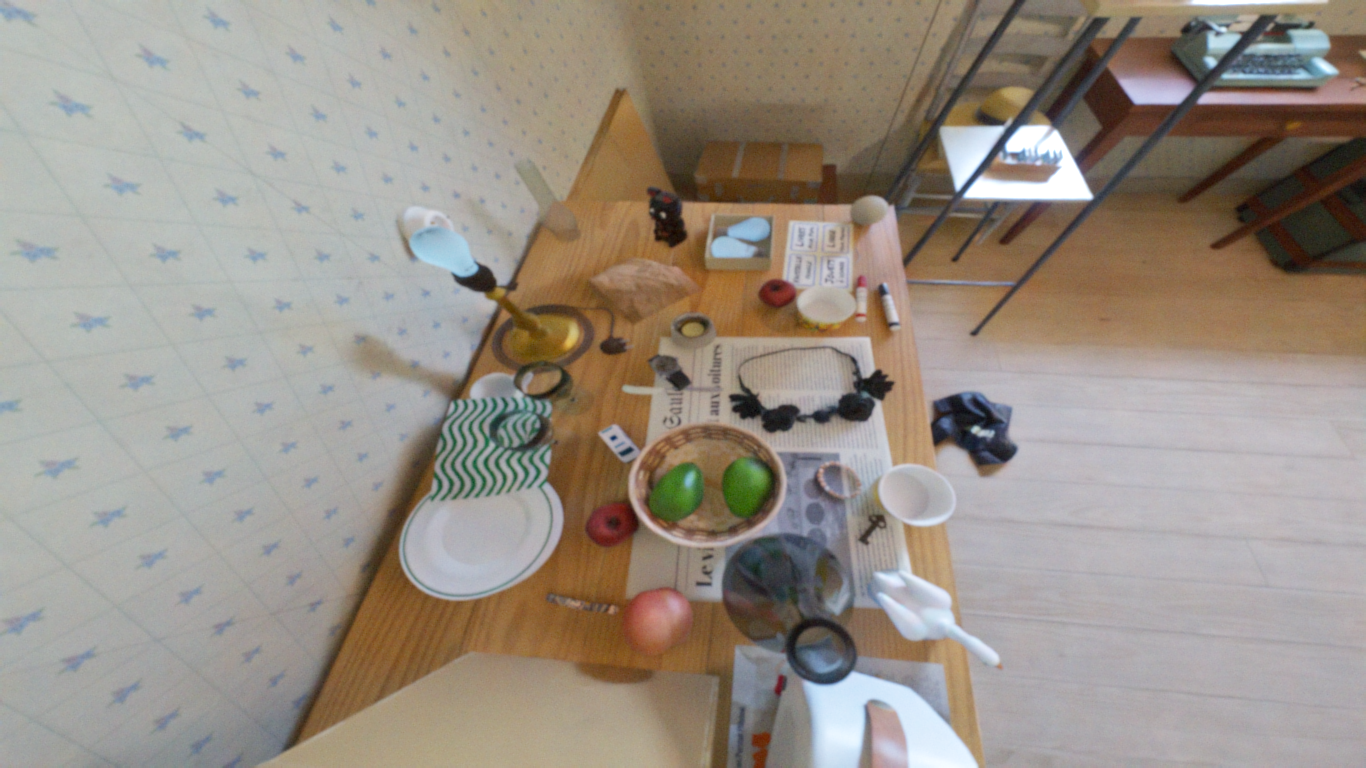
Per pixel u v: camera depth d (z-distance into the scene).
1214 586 1.151
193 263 0.371
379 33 0.529
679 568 0.550
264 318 0.429
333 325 0.500
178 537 0.376
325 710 0.487
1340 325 1.567
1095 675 1.062
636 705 0.405
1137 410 1.425
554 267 0.846
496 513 0.568
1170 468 1.321
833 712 0.341
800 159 1.724
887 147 1.853
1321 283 1.672
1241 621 1.108
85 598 0.325
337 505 0.522
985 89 1.577
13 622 0.293
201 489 0.389
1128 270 1.746
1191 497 1.273
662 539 0.569
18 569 0.293
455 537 0.554
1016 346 1.576
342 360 0.514
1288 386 1.448
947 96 1.613
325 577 0.514
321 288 0.483
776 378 0.692
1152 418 1.408
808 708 0.352
